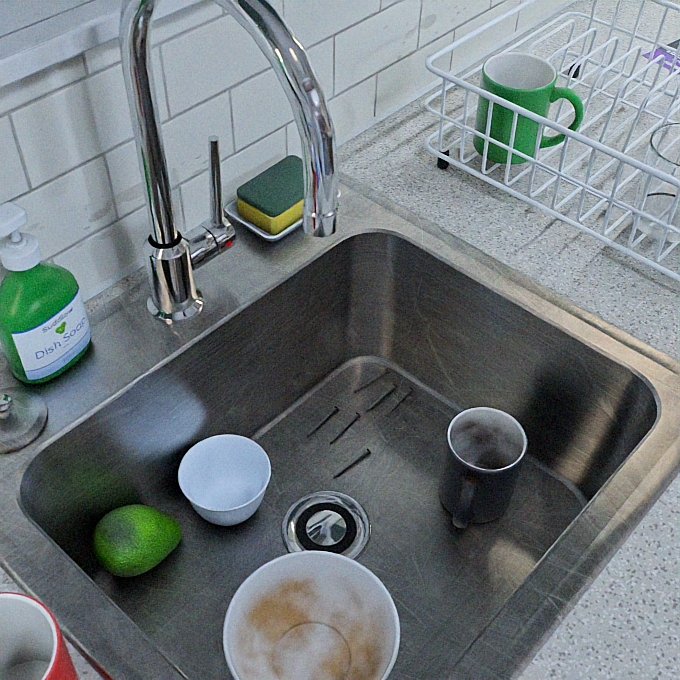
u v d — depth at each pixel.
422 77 1.104
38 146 0.720
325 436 0.967
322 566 0.801
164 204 0.746
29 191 0.737
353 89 1.007
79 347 0.781
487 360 0.928
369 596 0.789
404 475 0.934
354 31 0.954
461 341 0.941
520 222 0.945
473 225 0.940
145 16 0.613
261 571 0.781
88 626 0.620
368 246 0.942
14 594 0.536
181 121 0.828
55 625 0.523
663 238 0.842
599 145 0.829
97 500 0.814
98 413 0.759
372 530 0.888
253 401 0.934
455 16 1.089
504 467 0.915
